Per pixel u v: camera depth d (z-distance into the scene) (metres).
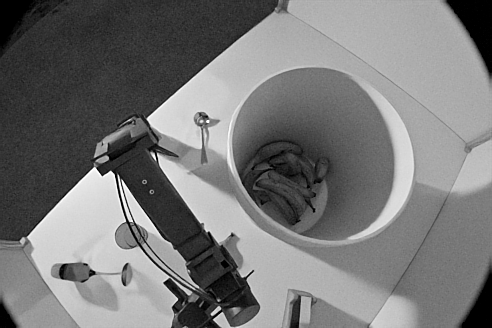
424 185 0.704
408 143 0.363
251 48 0.844
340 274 0.631
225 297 0.392
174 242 0.360
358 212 0.458
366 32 0.741
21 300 0.481
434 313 0.433
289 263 0.640
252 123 0.488
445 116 0.747
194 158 0.723
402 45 0.684
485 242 0.428
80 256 0.637
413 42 0.650
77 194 0.688
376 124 0.428
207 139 0.741
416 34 0.624
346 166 0.570
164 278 0.626
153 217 0.345
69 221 0.665
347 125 0.499
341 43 0.846
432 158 0.730
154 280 0.624
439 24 0.547
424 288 0.518
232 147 0.356
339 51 0.847
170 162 0.719
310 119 0.551
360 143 0.493
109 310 0.598
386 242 0.655
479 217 0.500
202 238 0.372
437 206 0.685
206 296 0.430
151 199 0.339
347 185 0.569
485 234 0.443
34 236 0.649
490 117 0.606
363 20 0.715
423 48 0.640
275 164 0.713
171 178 0.705
